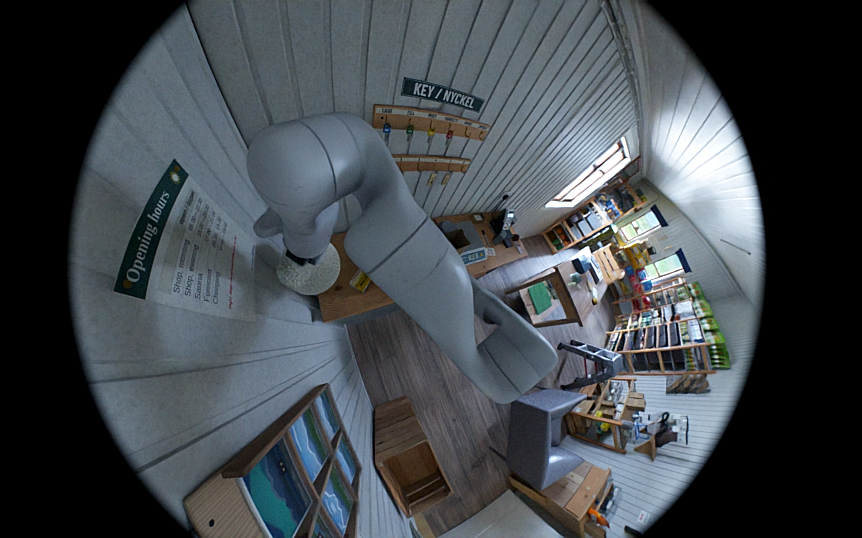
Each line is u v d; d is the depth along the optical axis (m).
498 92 0.383
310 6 0.107
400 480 0.644
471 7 0.159
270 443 0.133
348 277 0.741
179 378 0.079
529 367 0.146
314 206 0.095
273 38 0.129
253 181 0.069
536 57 0.268
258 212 0.357
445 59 0.274
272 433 0.158
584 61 0.252
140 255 0.064
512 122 0.508
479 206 1.103
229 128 0.209
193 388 0.091
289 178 0.071
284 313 0.410
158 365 0.063
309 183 0.080
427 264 0.104
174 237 0.109
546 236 2.722
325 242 0.214
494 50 0.257
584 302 1.211
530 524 0.515
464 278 0.121
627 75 0.248
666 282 1.780
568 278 1.263
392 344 1.466
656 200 1.753
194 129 0.121
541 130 0.572
